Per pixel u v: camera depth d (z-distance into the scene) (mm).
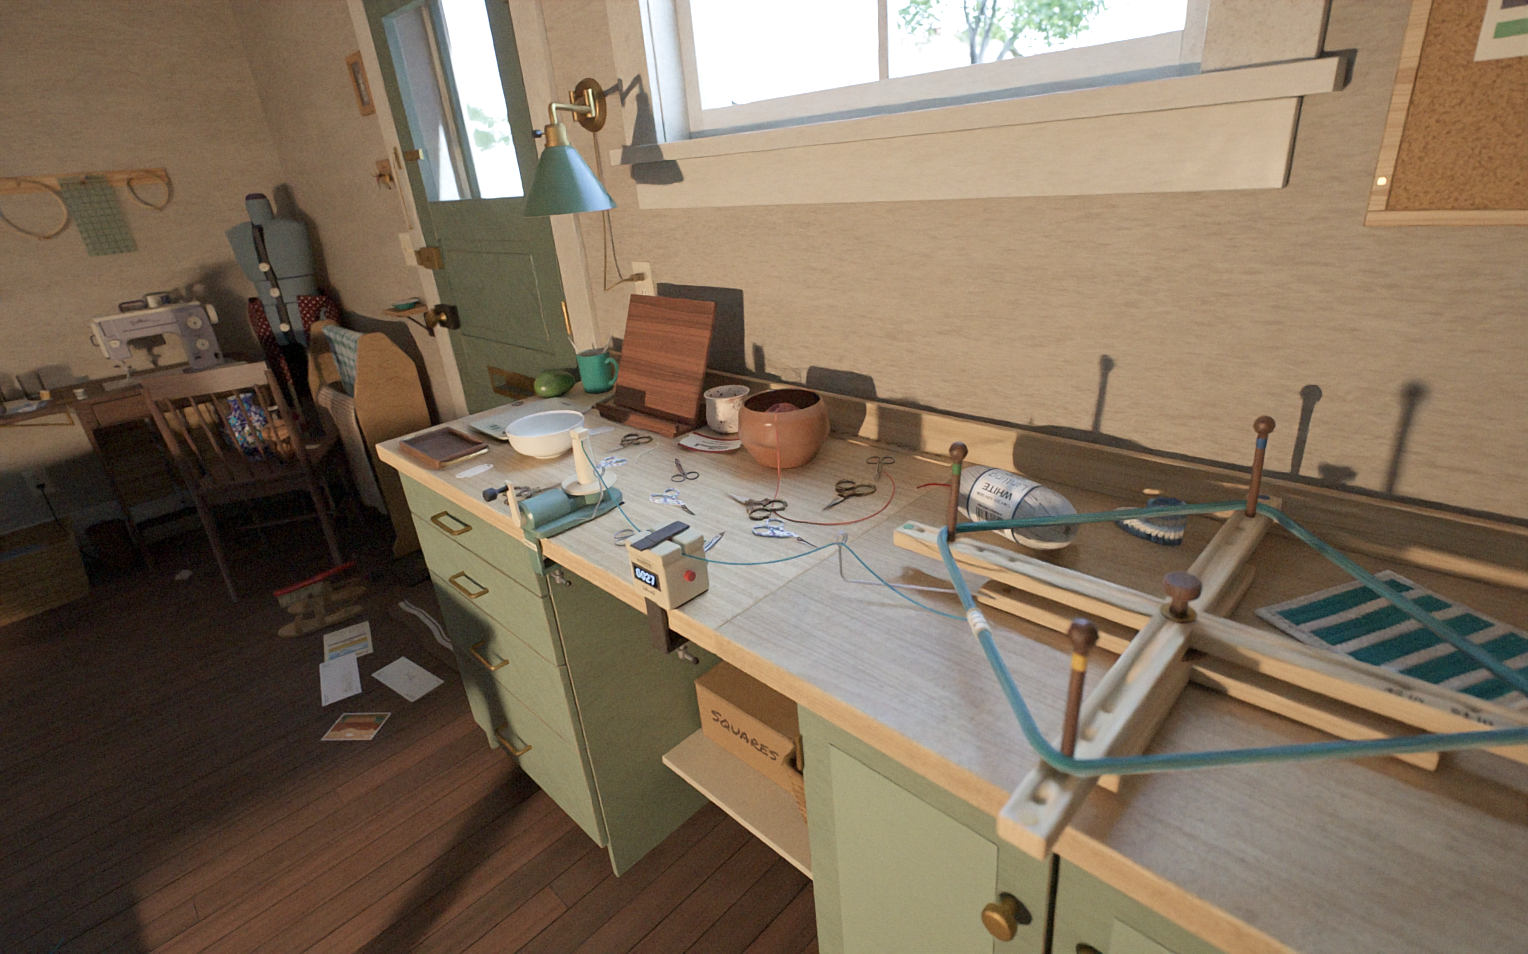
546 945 1432
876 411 1327
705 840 1620
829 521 1074
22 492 3023
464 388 2700
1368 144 777
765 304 1487
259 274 3171
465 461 1441
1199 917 513
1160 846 549
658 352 1553
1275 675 648
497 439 1547
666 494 1202
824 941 965
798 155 1282
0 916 1602
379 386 2786
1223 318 925
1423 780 581
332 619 2570
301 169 3216
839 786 815
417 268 2680
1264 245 870
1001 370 1166
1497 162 709
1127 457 1032
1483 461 797
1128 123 911
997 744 654
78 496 3149
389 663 2331
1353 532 872
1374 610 765
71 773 1997
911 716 696
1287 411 910
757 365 1565
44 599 2831
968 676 740
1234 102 832
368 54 2328
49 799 1914
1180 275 943
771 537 1045
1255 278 887
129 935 1532
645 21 1443
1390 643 718
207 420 3371
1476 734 528
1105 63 981
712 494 1196
